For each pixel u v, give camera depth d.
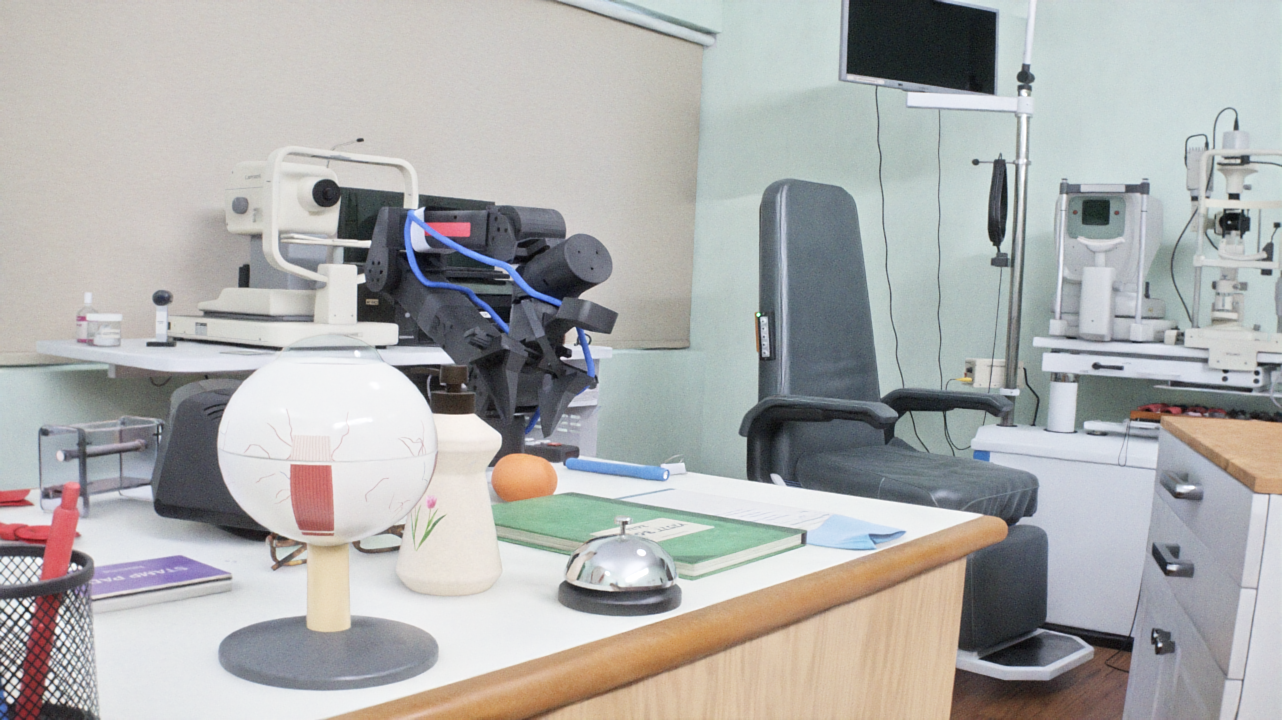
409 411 0.619
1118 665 2.821
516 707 0.622
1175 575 1.589
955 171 3.816
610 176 4.039
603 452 4.035
